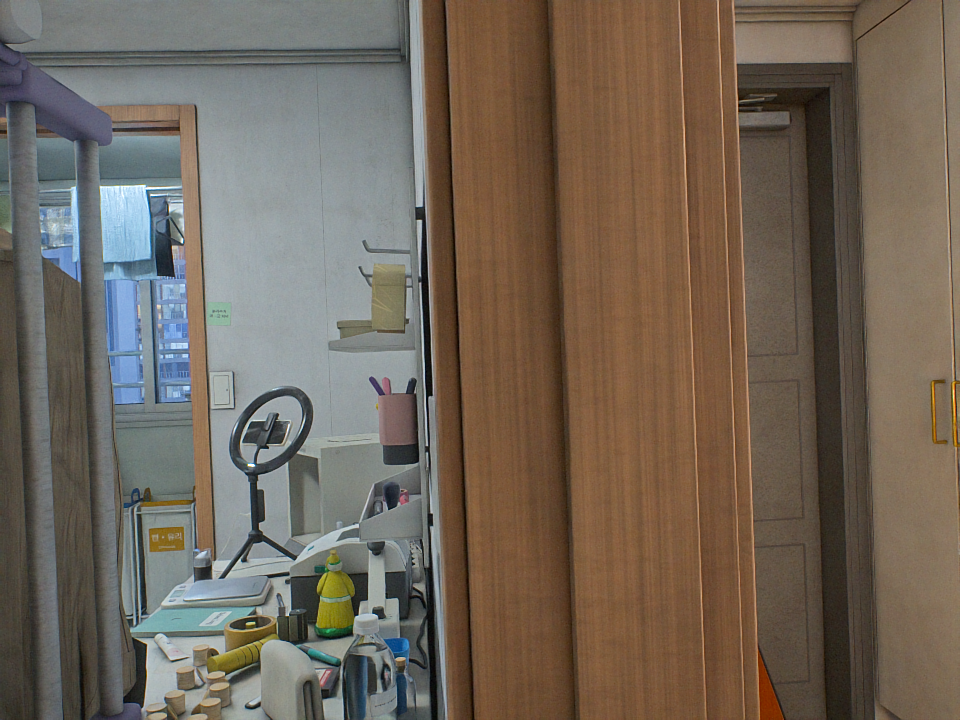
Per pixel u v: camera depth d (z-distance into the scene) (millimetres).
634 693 344
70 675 818
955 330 2048
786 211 2610
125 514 3969
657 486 344
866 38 2388
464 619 364
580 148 340
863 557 2471
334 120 2643
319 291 2643
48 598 644
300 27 2432
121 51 2559
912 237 2208
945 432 2103
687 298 344
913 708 2291
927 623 2211
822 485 2596
